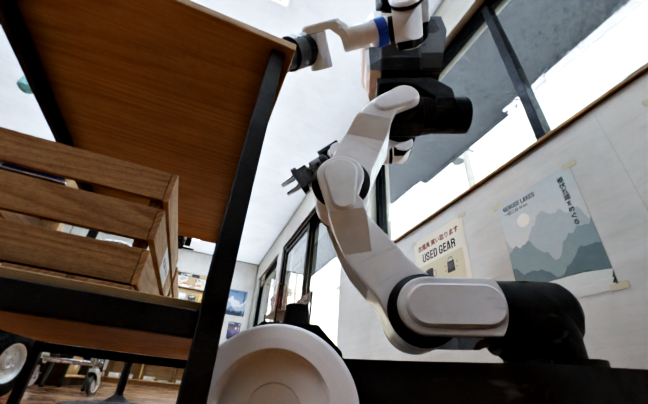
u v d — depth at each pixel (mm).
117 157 899
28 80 621
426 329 544
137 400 1738
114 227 393
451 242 1417
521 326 555
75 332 636
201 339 318
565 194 972
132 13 537
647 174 775
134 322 304
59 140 784
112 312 300
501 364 390
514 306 572
